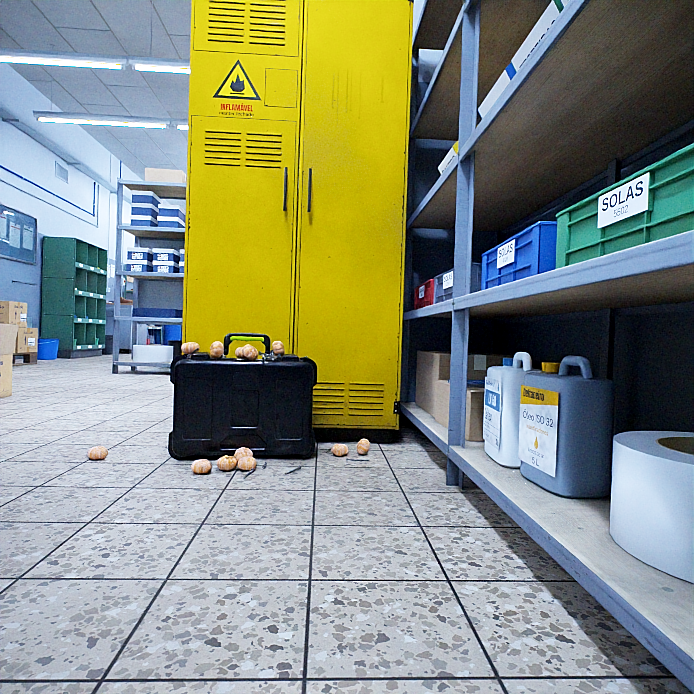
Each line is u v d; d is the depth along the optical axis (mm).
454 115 2140
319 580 863
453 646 689
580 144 1338
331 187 1932
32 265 6604
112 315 8524
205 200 1905
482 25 1524
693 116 1155
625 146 1342
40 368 5056
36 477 1398
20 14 5010
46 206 6889
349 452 1826
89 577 847
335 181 1932
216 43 1899
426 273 2479
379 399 1956
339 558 951
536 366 2092
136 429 2119
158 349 4814
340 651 670
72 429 2075
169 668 625
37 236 6630
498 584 869
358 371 1949
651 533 695
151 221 4814
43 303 6784
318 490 1365
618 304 1311
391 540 1043
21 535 1008
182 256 4785
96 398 3019
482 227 2352
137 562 907
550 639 713
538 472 1059
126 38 5363
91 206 8204
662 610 580
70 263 6795
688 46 888
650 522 696
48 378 4100
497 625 744
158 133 7917
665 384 1304
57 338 6635
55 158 7077
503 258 1187
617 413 1511
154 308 4779
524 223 2156
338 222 1936
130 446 1807
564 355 1853
